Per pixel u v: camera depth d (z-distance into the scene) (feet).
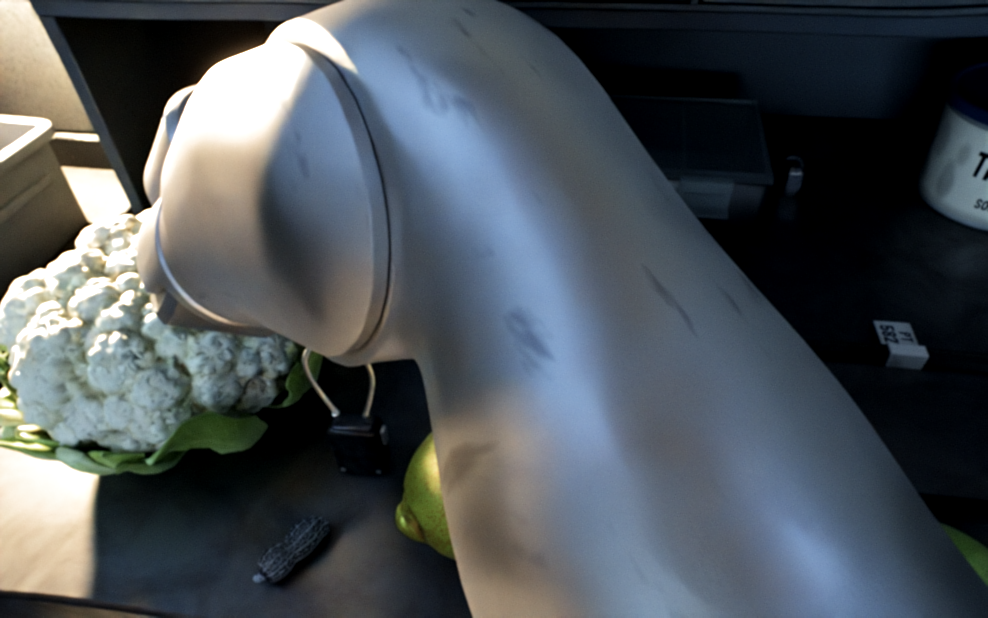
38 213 2.238
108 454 1.102
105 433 1.097
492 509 0.282
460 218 0.316
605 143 0.324
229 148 0.421
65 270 1.157
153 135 1.838
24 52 2.697
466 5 0.365
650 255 0.291
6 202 2.115
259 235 0.402
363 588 1.134
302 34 0.388
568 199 0.301
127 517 1.247
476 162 0.316
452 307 0.320
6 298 1.159
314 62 0.360
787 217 1.871
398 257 0.355
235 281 0.487
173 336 1.103
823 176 2.018
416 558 1.169
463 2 0.368
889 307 1.593
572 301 0.281
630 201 0.306
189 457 1.342
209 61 2.069
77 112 2.856
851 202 1.914
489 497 0.284
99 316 1.109
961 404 1.375
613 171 0.313
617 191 0.307
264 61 0.397
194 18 1.426
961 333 1.523
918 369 1.448
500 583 0.282
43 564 1.184
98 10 1.447
